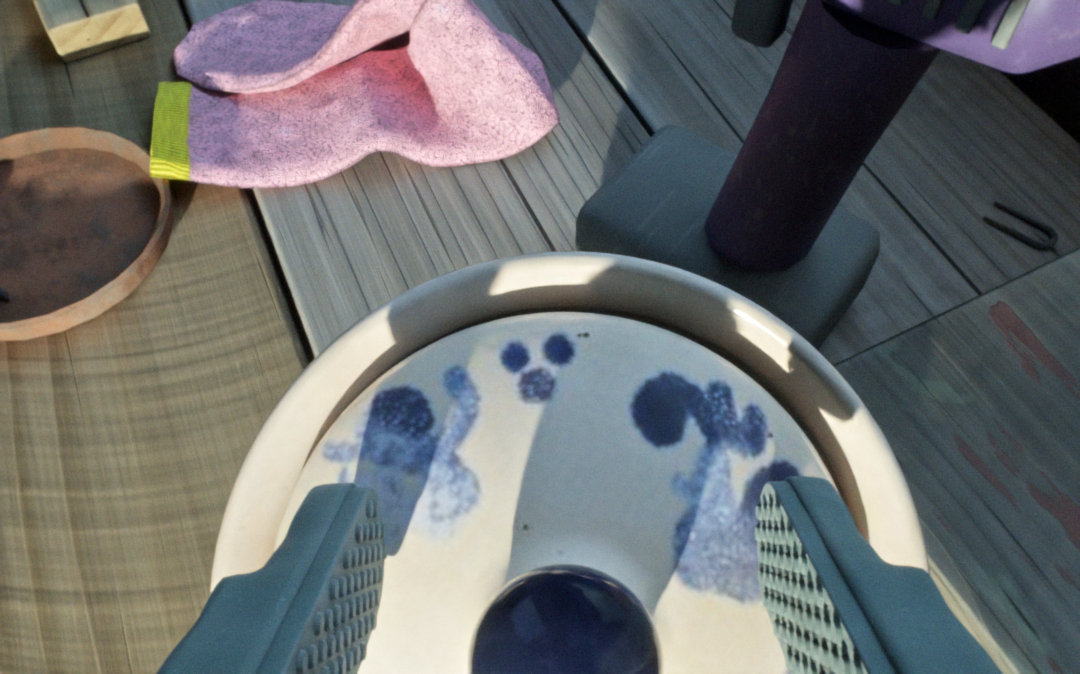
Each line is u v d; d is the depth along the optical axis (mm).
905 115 455
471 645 147
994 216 418
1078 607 214
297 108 444
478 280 184
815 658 127
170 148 411
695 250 353
